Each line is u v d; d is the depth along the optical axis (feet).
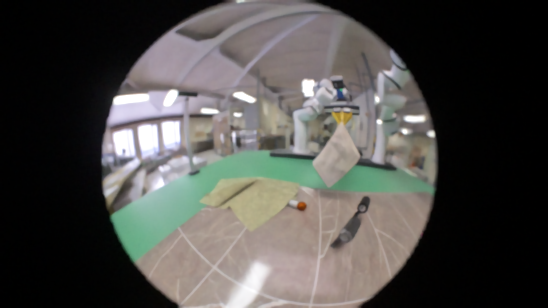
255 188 0.910
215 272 0.206
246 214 0.639
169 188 0.826
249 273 0.240
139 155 5.552
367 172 1.164
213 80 6.598
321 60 3.888
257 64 5.386
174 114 10.713
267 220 0.588
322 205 0.684
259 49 3.459
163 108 6.479
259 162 1.860
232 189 0.802
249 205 0.737
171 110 8.736
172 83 3.805
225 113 11.993
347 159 0.589
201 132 18.225
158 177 5.887
